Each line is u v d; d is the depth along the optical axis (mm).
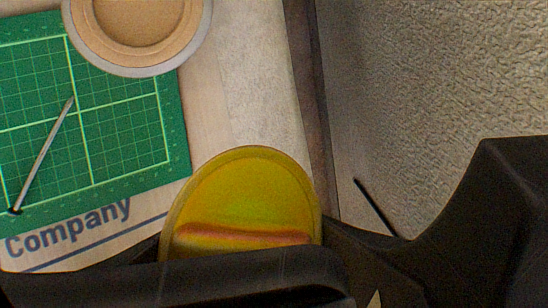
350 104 923
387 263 71
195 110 279
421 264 60
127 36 194
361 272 84
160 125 265
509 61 409
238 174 115
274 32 322
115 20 191
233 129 293
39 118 232
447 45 512
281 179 118
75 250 246
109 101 250
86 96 244
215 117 286
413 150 647
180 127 272
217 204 109
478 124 473
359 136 894
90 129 245
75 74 240
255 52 305
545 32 359
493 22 424
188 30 210
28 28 228
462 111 501
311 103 1205
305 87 1192
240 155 118
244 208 111
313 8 1103
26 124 229
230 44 291
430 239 58
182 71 273
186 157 274
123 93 254
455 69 503
